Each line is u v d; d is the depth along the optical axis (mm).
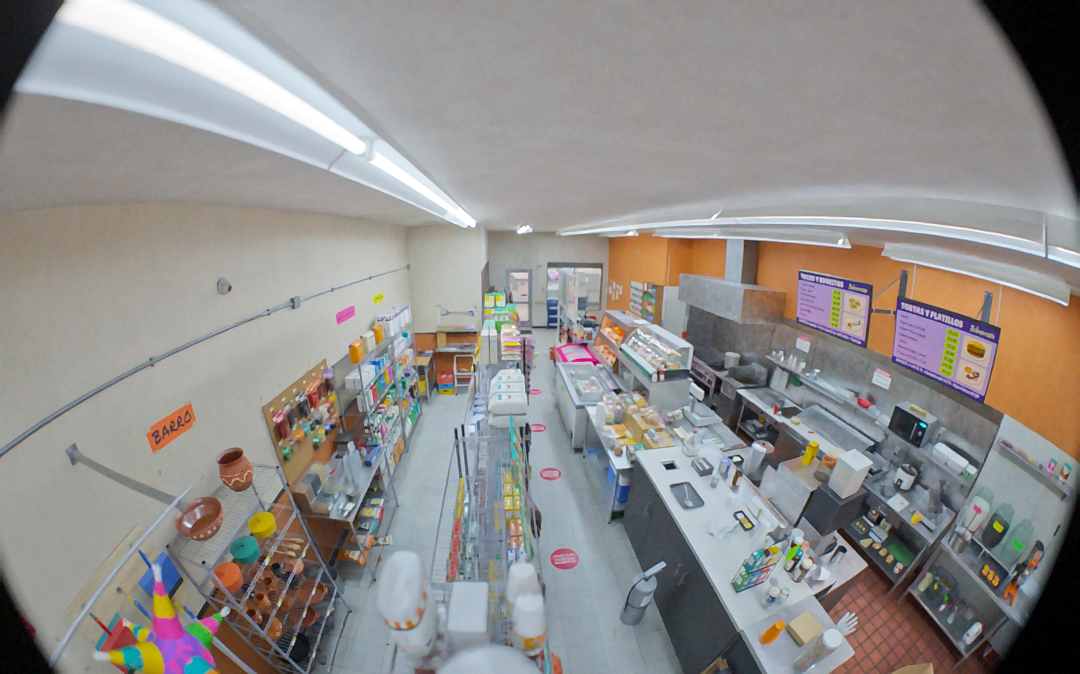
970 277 1323
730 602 1441
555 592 2689
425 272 6642
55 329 440
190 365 1363
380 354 4769
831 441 3122
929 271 1888
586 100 796
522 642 677
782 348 4692
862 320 1919
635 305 9564
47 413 371
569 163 1587
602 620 2346
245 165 973
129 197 727
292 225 2463
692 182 1745
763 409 4267
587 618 2382
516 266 11750
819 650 717
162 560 782
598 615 2403
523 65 605
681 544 2125
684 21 369
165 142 502
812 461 2110
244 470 1452
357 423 3959
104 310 731
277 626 1315
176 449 1175
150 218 960
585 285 12199
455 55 545
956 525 1129
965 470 1174
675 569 2147
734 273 5420
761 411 4496
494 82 693
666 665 1804
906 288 2257
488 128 1056
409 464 4649
